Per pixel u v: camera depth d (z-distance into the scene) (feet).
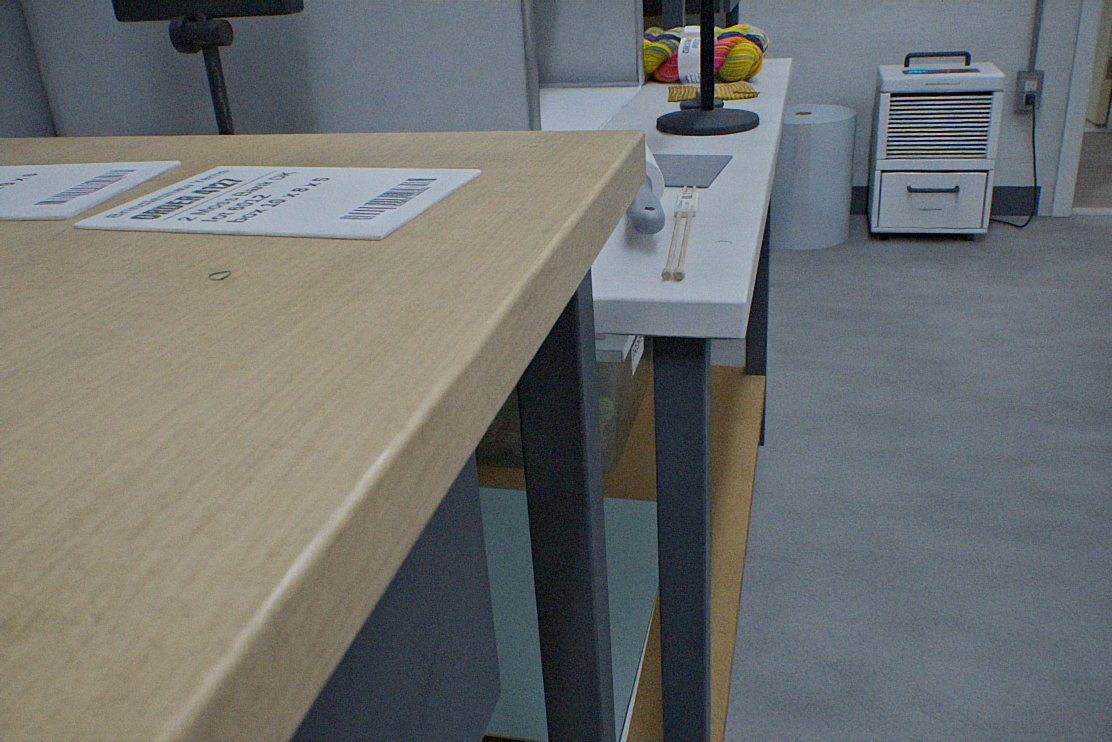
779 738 4.243
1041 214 10.788
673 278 2.380
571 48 5.018
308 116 3.306
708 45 3.893
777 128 3.915
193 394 0.844
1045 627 4.779
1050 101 10.305
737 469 5.300
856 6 10.370
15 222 1.427
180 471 0.722
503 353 0.988
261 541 0.631
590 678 2.088
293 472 0.710
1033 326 8.075
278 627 0.577
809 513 5.795
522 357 1.055
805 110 10.326
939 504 5.799
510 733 3.606
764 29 10.678
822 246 10.233
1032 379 7.204
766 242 5.973
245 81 3.308
